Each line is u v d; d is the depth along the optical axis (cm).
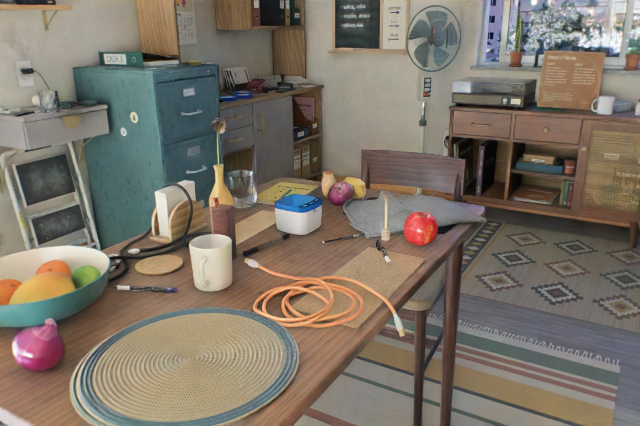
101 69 282.6
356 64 415.1
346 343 91.4
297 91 400.9
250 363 85.0
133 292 109.6
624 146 311.4
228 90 396.9
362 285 109.3
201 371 83.3
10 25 264.2
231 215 120.5
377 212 151.4
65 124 260.9
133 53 287.8
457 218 144.2
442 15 345.8
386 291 107.7
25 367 82.1
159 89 271.1
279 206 137.1
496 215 375.8
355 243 132.3
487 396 195.3
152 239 135.0
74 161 301.2
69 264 111.5
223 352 88.0
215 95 306.3
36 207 290.1
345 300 104.4
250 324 96.1
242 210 156.3
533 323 242.4
